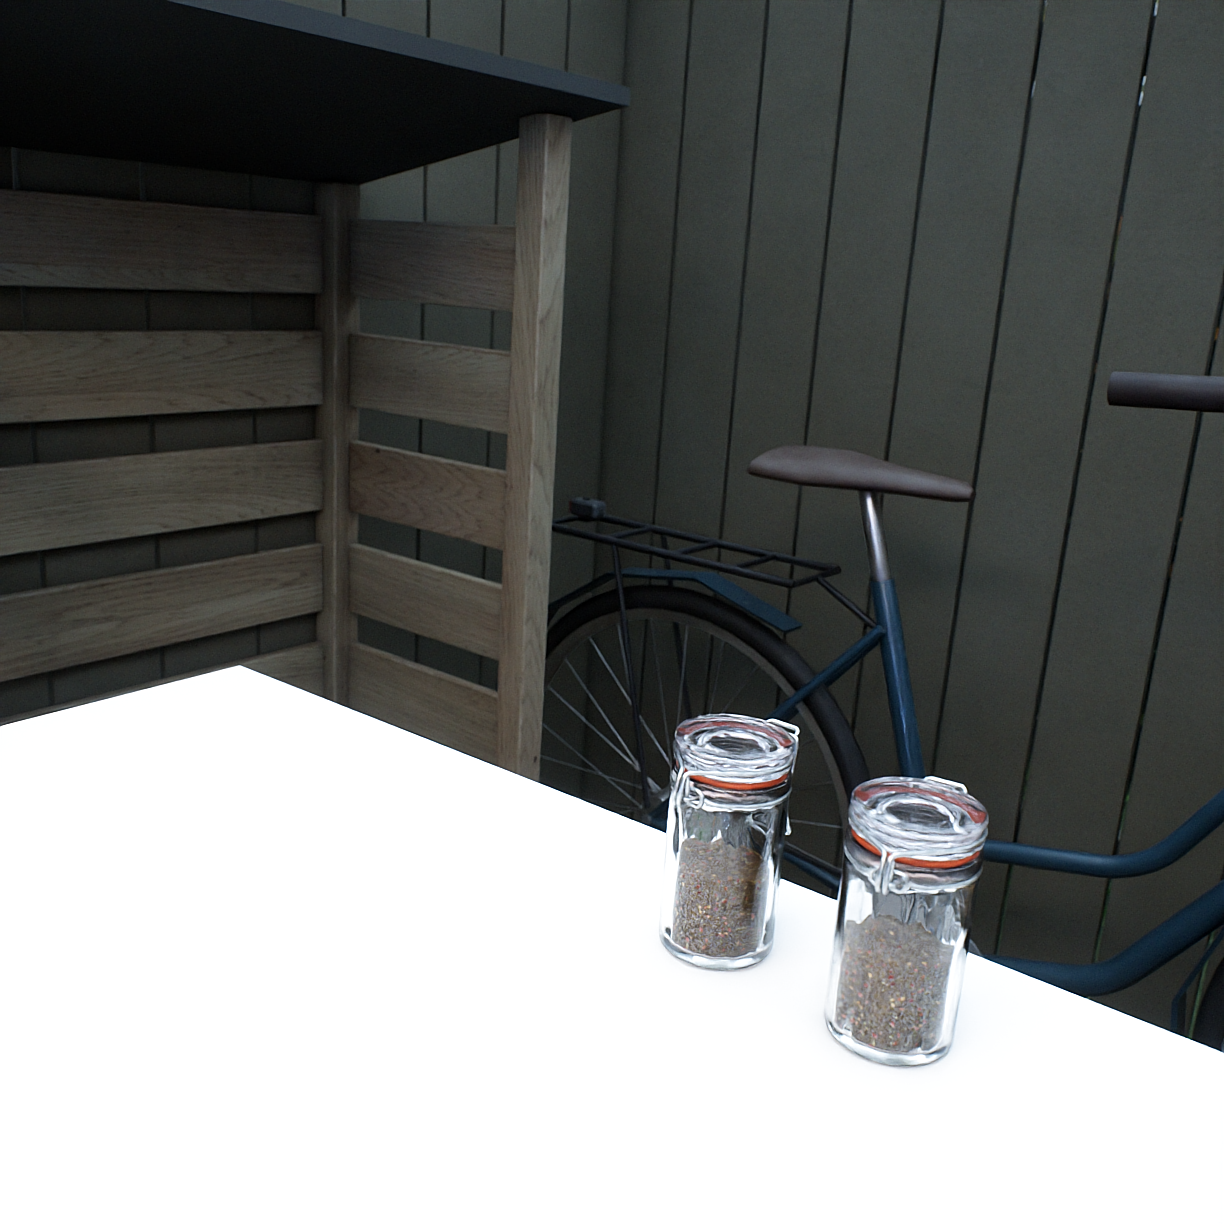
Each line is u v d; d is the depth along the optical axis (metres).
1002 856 1.523
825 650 2.071
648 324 2.178
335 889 0.551
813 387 1.997
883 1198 0.387
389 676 1.784
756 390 2.064
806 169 1.937
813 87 1.905
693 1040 0.460
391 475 1.704
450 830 0.615
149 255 1.475
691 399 2.149
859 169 1.882
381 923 0.526
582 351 2.186
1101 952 1.864
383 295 1.650
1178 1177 0.405
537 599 1.568
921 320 1.863
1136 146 1.635
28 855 0.564
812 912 0.558
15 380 1.382
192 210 1.507
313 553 1.773
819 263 1.951
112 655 1.553
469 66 1.209
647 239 2.147
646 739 2.352
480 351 1.558
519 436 1.508
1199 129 1.586
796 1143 0.409
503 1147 0.399
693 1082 0.436
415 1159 0.391
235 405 1.616
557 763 2.397
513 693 1.595
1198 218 1.605
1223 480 1.642
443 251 1.567
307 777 0.665
